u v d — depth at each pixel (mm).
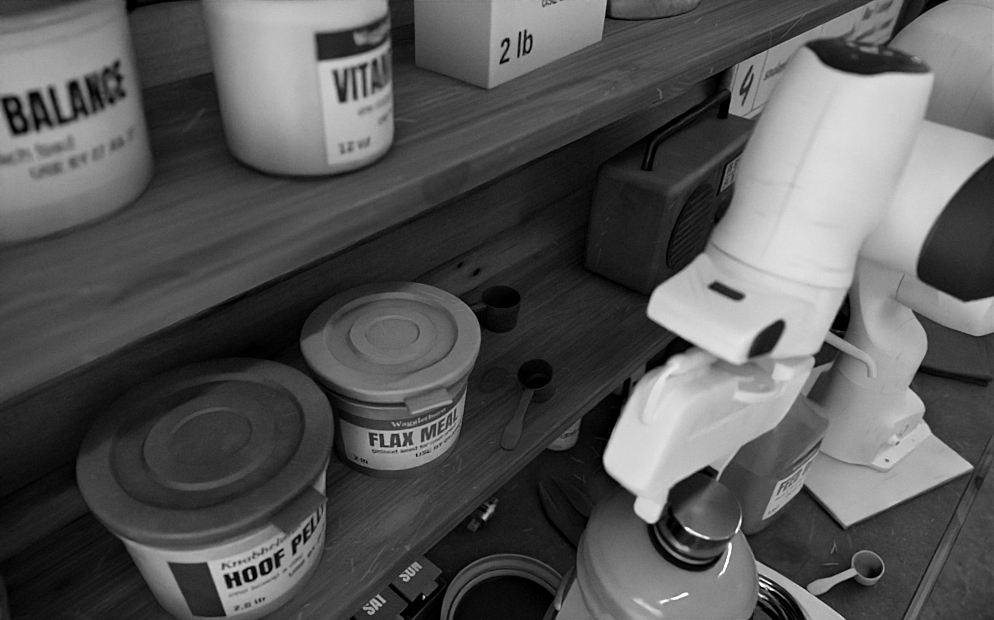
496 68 550
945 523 1120
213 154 445
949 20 610
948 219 438
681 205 872
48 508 622
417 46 577
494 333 879
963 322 981
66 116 337
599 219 923
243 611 563
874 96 387
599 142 1036
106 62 347
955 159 442
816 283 425
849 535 1095
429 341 660
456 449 728
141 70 520
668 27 706
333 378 613
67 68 328
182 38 532
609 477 1161
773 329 419
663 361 1311
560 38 605
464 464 713
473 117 511
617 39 669
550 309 923
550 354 852
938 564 1061
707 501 520
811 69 403
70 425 603
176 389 587
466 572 989
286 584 575
